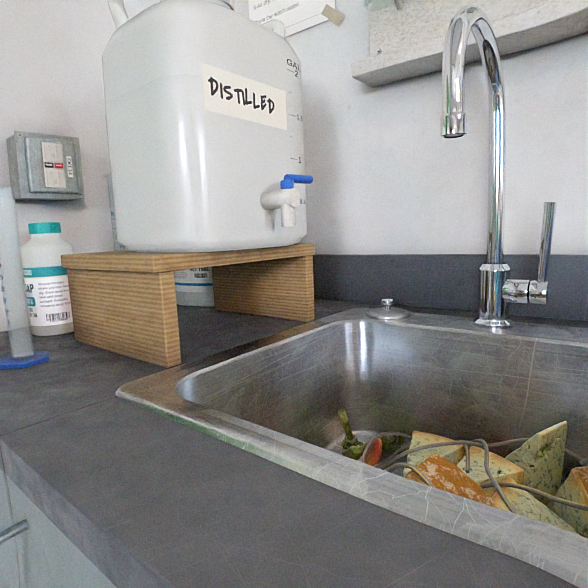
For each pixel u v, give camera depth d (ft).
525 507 1.210
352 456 1.767
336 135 2.592
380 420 2.041
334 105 2.571
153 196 1.481
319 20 2.537
